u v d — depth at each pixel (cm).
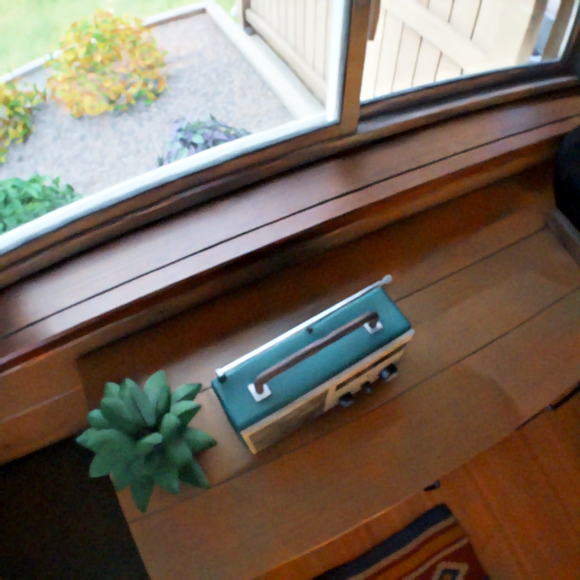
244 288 80.1
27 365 68.0
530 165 95.1
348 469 65.0
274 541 59.8
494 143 78.2
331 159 75.1
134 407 54.0
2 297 62.2
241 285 80.1
